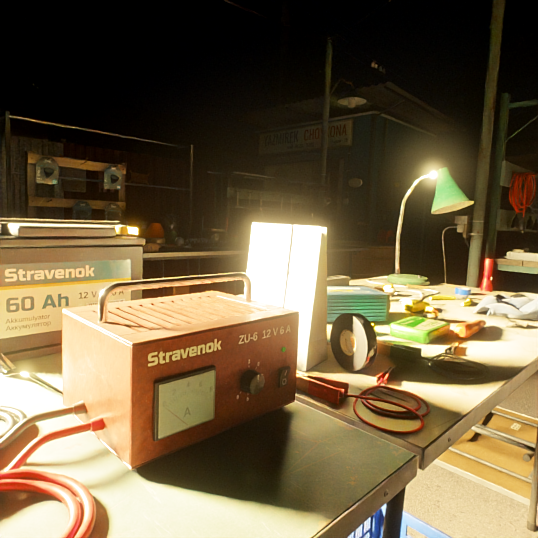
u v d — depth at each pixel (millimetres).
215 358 386
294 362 468
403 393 523
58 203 2298
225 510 303
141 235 3229
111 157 5671
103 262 656
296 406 478
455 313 1030
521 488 1522
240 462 364
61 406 453
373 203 5374
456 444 1812
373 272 4280
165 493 319
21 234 569
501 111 2362
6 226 605
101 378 367
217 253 2483
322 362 631
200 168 6684
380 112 5178
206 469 351
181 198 6513
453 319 959
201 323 394
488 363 659
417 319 837
